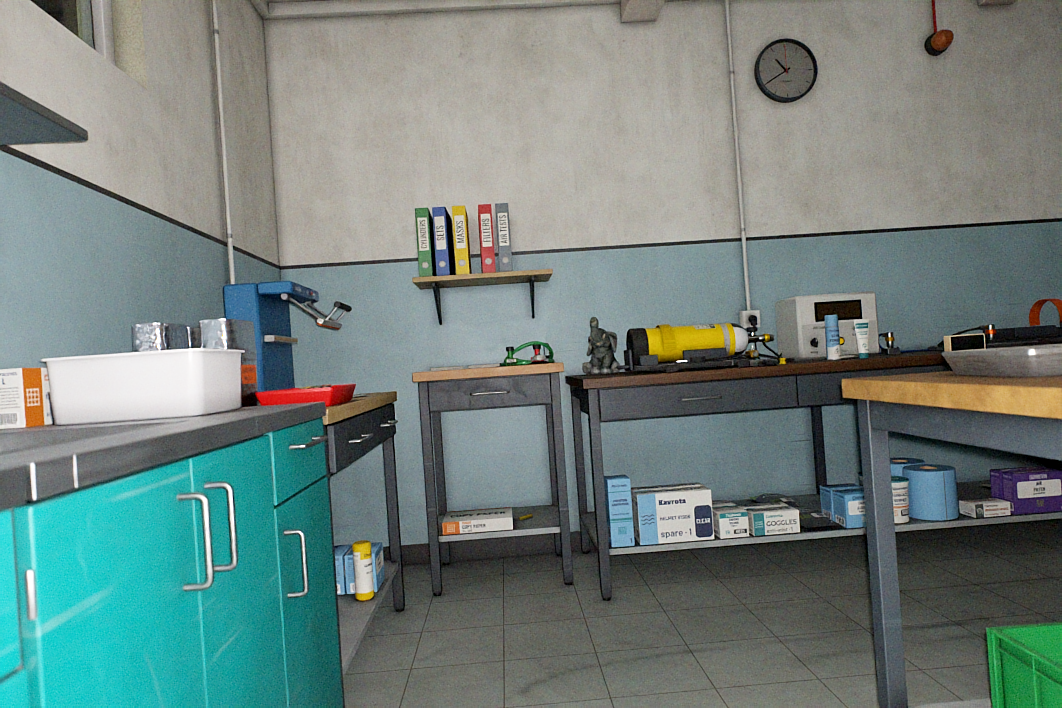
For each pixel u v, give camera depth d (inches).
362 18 132.23
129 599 30.03
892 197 136.51
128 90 79.55
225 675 39.19
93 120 72.03
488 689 78.80
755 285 135.05
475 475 132.23
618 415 104.36
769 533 107.04
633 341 114.97
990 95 137.63
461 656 88.29
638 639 89.78
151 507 32.39
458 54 132.98
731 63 134.08
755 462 134.68
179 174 91.18
